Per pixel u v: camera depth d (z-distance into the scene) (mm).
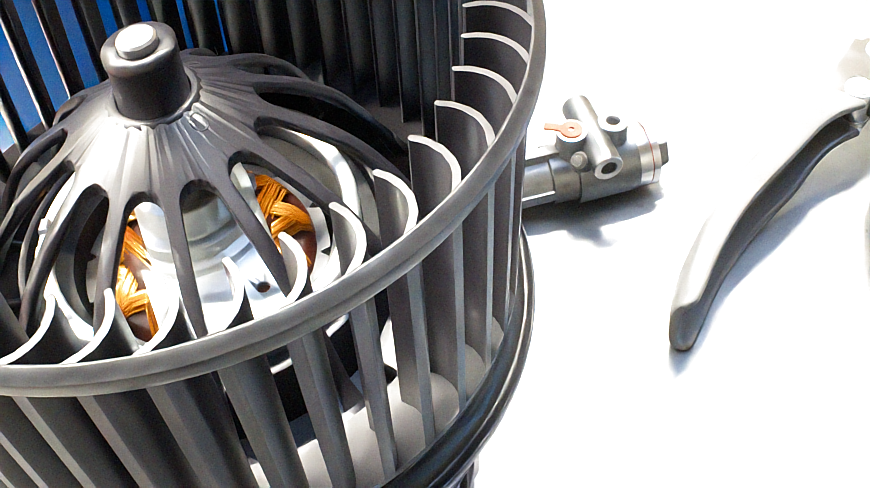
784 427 279
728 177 344
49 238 180
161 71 172
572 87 378
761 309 307
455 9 190
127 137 177
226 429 153
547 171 323
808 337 298
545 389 292
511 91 153
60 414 137
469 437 201
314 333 139
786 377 290
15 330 136
